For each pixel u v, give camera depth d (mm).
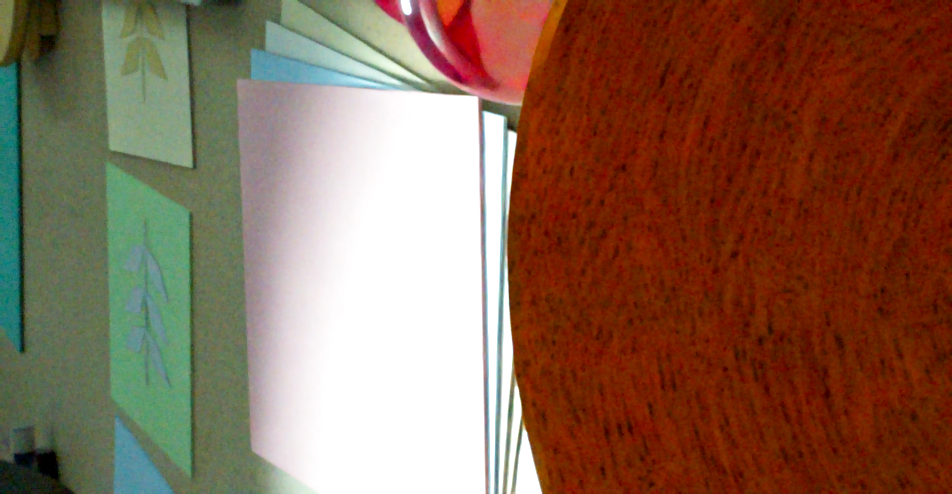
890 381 216
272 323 441
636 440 223
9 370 753
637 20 208
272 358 443
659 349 225
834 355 220
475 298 336
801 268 222
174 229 518
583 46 210
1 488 66
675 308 225
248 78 452
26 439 681
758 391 223
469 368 341
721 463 222
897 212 214
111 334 593
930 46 201
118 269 578
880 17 202
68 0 609
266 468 465
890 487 213
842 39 207
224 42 466
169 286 528
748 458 221
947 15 196
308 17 408
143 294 553
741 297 224
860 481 215
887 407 216
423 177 352
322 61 400
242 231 466
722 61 213
